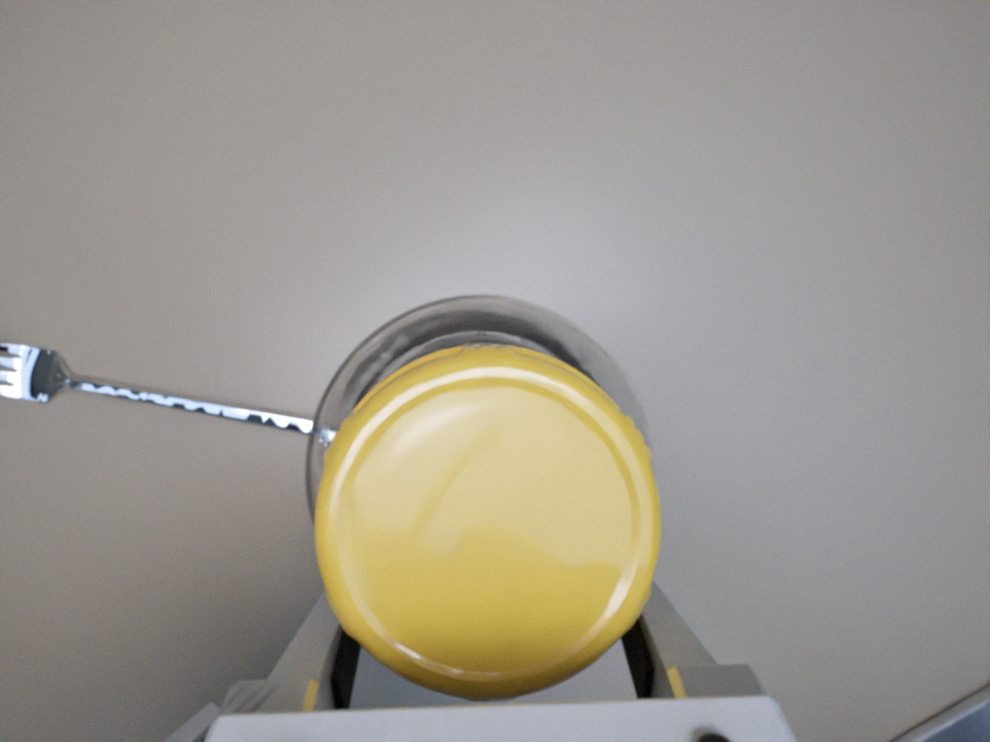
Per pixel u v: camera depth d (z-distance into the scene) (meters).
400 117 0.323
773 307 0.330
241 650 0.323
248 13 0.320
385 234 0.324
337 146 0.322
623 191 0.327
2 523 0.319
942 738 0.327
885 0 0.331
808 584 0.332
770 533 0.331
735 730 0.094
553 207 0.326
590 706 0.098
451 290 0.325
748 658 0.332
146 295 0.320
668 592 0.330
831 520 0.332
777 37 0.329
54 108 0.318
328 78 0.322
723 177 0.329
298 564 0.324
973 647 0.335
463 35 0.324
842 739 0.334
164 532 0.322
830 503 0.332
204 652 0.323
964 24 0.332
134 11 0.319
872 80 0.331
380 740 0.094
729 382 0.330
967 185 0.333
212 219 0.321
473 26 0.324
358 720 0.097
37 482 0.319
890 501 0.333
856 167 0.331
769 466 0.331
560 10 0.325
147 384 0.321
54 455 0.319
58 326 0.319
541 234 0.326
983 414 0.334
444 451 0.131
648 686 0.135
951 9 0.332
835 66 0.330
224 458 0.322
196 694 0.323
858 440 0.332
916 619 0.334
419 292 0.324
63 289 0.319
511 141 0.325
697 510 0.330
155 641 0.322
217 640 0.323
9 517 0.319
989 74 0.333
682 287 0.329
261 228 0.322
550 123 0.326
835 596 0.333
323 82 0.322
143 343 0.320
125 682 0.322
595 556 0.132
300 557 0.324
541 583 0.131
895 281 0.332
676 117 0.328
